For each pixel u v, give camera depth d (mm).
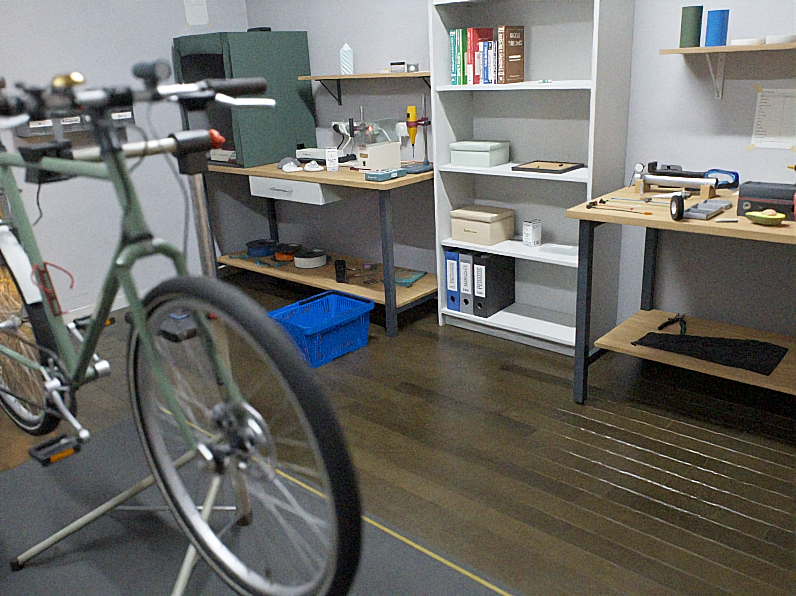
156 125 3953
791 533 1885
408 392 2796
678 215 2129
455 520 2010
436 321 3531
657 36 2695
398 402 2719
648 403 2610
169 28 3907
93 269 3828
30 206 3521
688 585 1723
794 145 2484
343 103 3925
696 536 1893
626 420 2499
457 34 3030
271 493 2177
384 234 3192
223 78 4142
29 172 1437
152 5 3810
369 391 2822
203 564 1881
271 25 4144
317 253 4048
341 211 4187
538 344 3151
